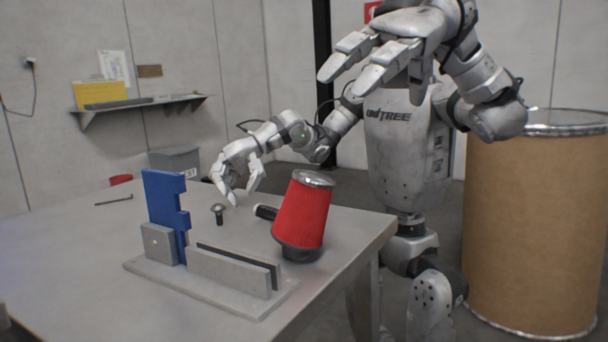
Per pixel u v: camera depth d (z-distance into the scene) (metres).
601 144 1.434
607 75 2.945
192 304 0.528
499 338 1.662
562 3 2.989
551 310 1.599
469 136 1.728
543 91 3.191
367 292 0.783
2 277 0.635
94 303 0.546
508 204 1.572
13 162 2.618
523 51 3.201
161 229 0.607
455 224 2.787
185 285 0.557
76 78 2.899
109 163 3.166
